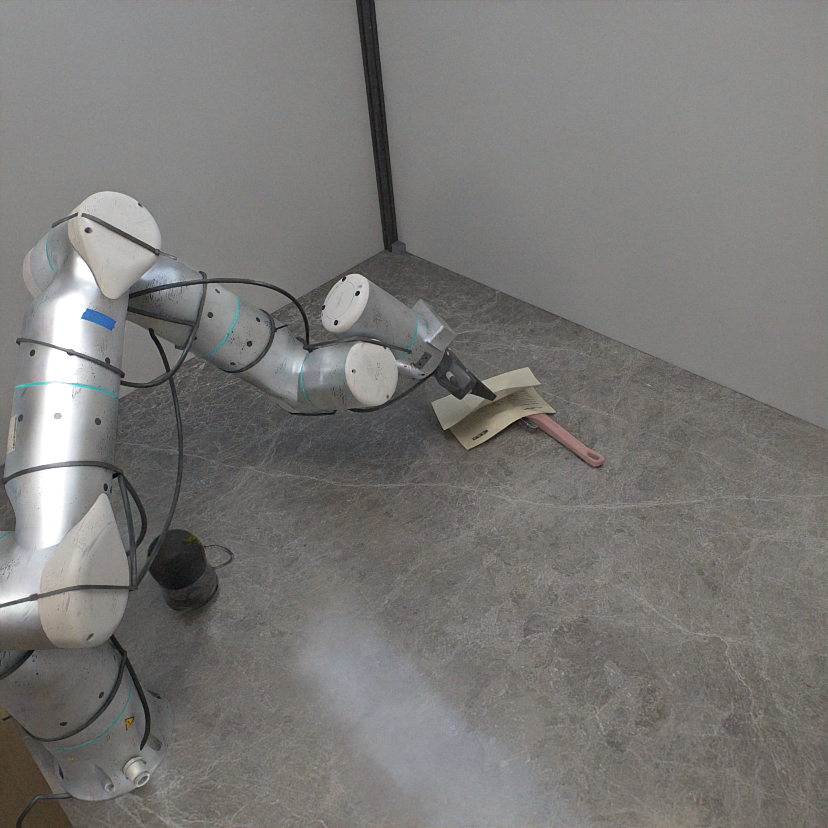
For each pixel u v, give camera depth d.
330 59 1.532
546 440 1.326
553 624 1.040
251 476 1.315
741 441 1.286
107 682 0.828
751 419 1.326
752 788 0.855
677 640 1.006
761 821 0.828
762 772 0.868
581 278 1.515
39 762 0.945
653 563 1.105
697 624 1.022
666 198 1.273
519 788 0.875
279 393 1.070
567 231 1.474
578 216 1.433
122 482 0.771
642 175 1.282
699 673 0.967
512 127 1.433
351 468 1.311
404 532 1.189
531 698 0.959
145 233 0.808
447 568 1.128
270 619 1.083
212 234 1.509
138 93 1.270
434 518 1.206
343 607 1.089
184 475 1.330
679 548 1.122
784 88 1.042
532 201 1.498
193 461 1.357
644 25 1.138
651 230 1.330
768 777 0.863
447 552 1.151
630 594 1.067
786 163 1.096
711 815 0.837
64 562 0.662
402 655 1.021
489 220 1.619
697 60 1.109
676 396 1.390
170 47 1.275
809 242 1.135
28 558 0.667
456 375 1.155
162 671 1.031
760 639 0.997
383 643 1.038
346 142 1.664
